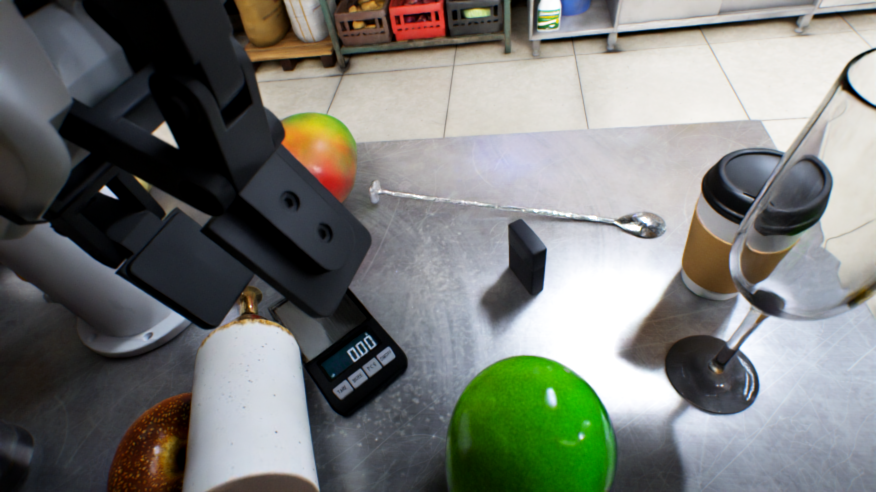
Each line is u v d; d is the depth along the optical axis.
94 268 0.332
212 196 0.097
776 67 1.901
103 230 0.159
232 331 0.297
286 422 0.253
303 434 0.259
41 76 0.078
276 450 0.234
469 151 0.496
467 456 0.223
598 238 0.397
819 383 0.297
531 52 2.253
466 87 2.138
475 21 2.190
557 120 1.886
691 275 0.336
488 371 0.244
